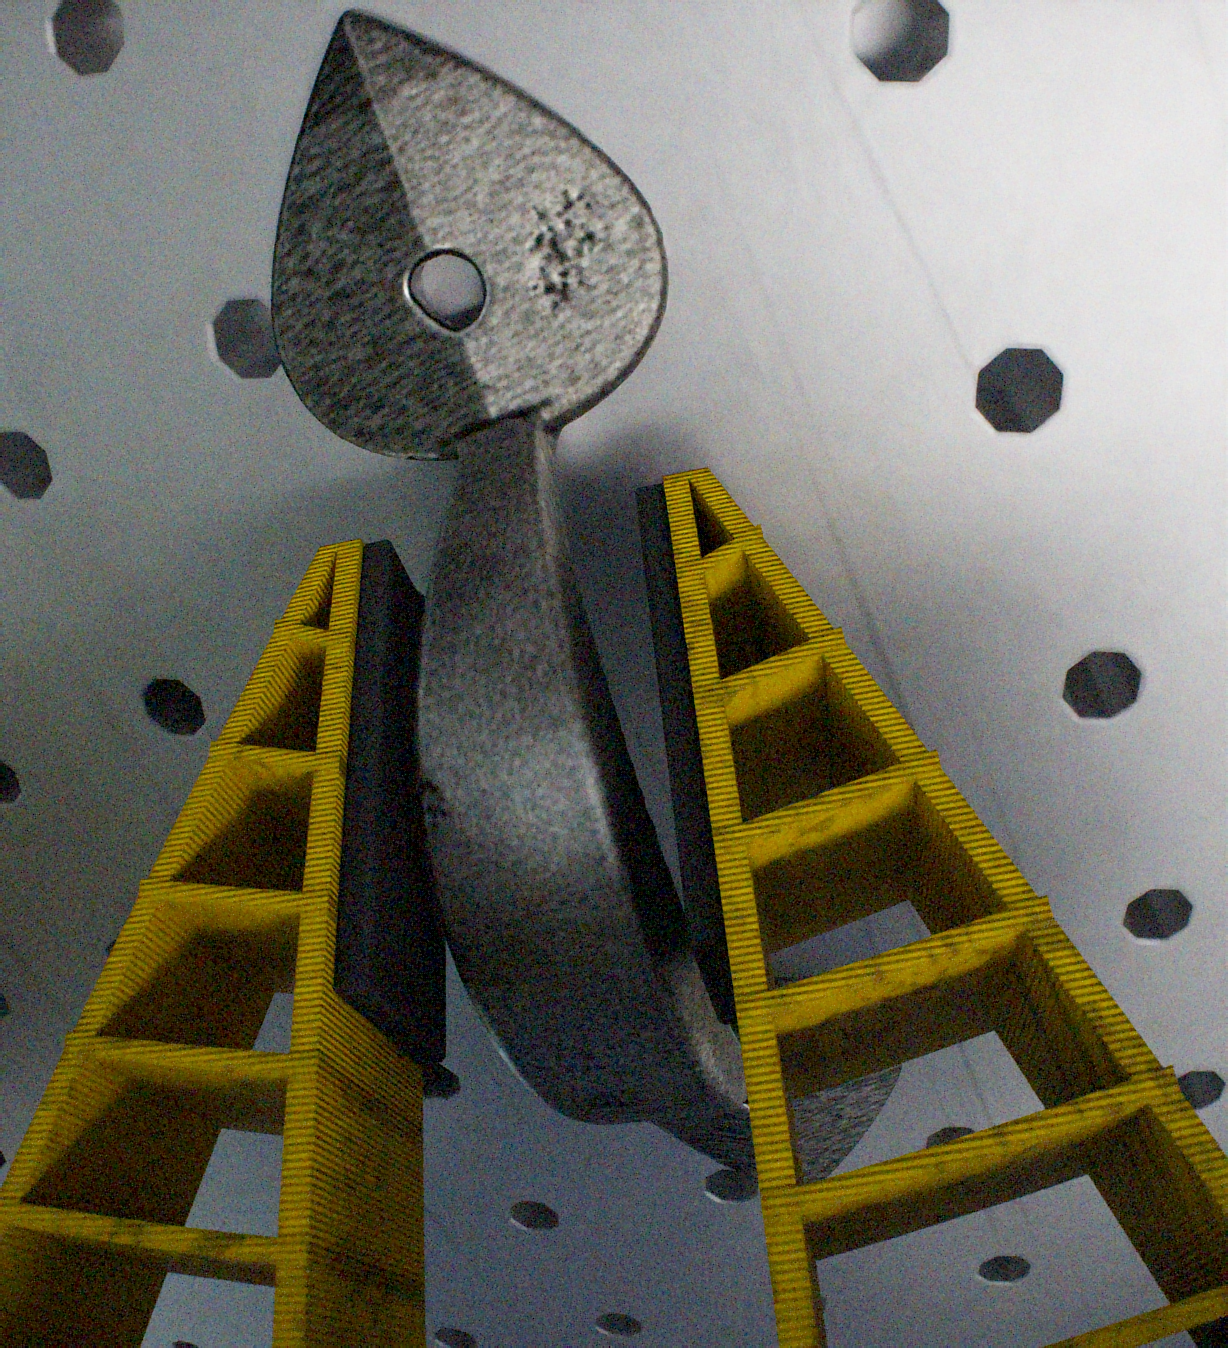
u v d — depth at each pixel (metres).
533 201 0.073
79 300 0.083
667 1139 0.120
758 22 0.068
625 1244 0.131
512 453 0.076
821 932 0.069
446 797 0.067
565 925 0.066
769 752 0.069
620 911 0.065
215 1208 0.141
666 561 0.070
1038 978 0.053
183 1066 0.056
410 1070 0.067
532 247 0.074
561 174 0.072
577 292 0.075
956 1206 0.055
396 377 0.079
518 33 0.070
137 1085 0.062
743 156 0.072
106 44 0.080
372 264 0.076
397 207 0.073
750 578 0.070
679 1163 0.122
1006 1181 0.053
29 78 0.075
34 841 0.112
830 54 0.068
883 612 0.087
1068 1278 0.124
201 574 0.094
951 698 0.089
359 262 0.076
